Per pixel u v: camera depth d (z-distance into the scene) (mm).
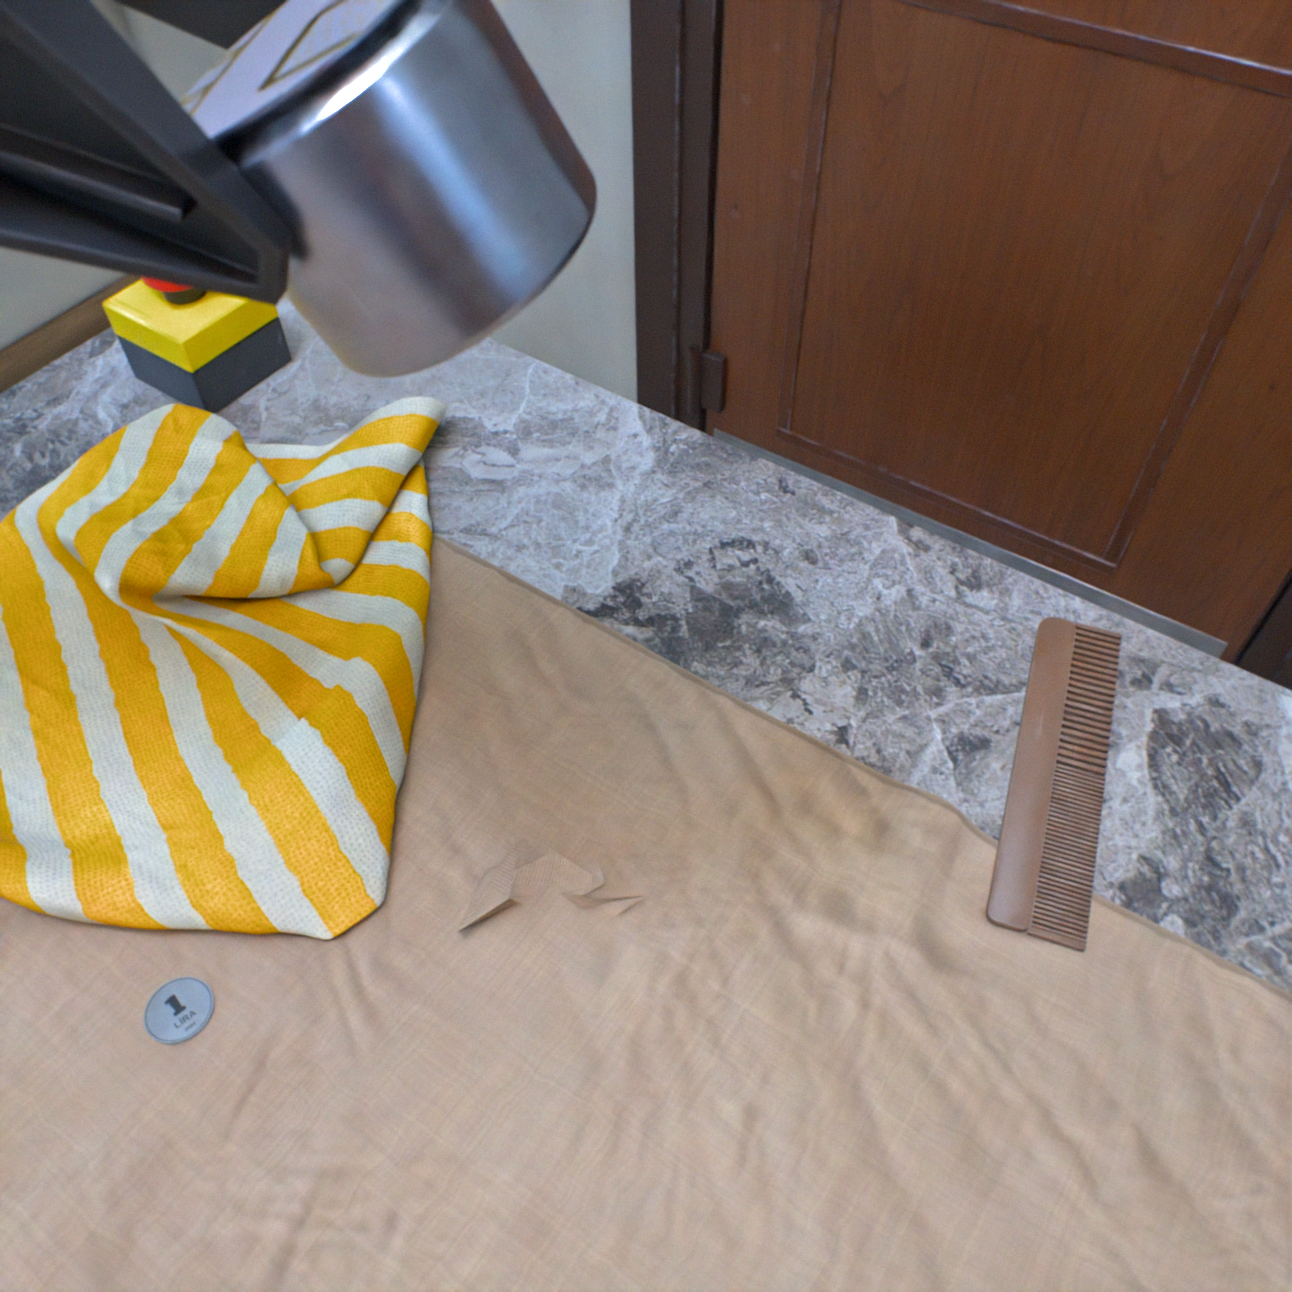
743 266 1528
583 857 469
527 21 1466
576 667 535
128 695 524
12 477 623
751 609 559
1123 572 1510
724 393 1707
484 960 442
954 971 438
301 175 170
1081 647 540
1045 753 499
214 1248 378
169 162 161
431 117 171
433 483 618
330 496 581
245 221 170
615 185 1565
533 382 675
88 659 538
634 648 543
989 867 467
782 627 552
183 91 1971
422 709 520
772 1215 383
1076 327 1313
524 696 524
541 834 476
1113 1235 380
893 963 436
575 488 615
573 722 515
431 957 443
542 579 573
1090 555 1516
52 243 169
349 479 583
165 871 441
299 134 166
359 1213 385
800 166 1377
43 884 434
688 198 1495
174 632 535
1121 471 1408
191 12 213
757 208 1453
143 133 157
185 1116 400
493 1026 425
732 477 621
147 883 438
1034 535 1546
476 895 453
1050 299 1308
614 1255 376
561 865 464
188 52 1893
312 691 523
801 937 448
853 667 536
